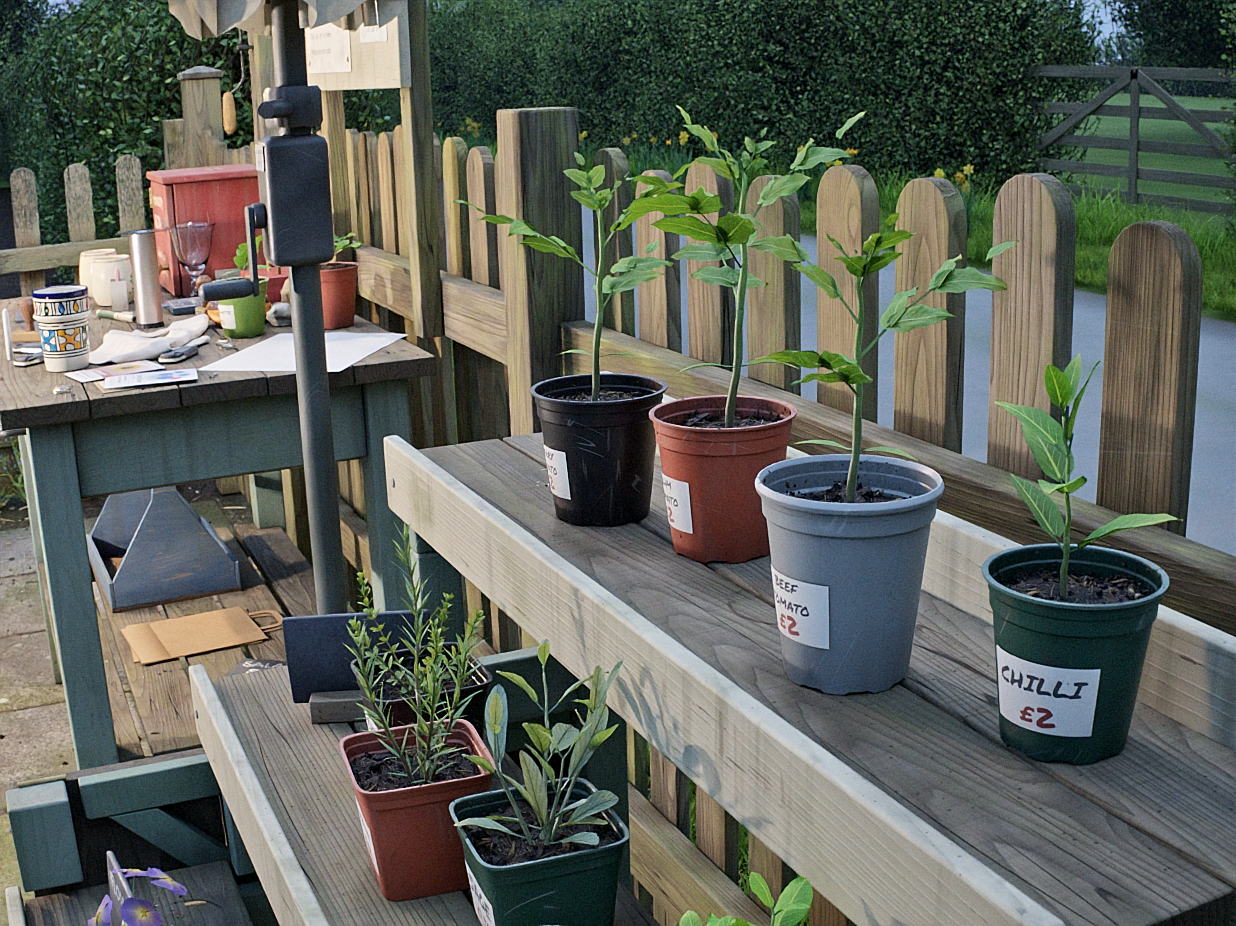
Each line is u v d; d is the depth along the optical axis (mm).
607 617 863
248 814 1028
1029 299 1033
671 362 1510
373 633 1172
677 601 913
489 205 2065
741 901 1578
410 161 2110
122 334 2271
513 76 19547
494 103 20212
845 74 12481
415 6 2046
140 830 1278
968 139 11291
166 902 1242
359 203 2721
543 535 1050
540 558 956
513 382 1826
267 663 2348
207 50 4795
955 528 879
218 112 4039
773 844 707
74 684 1972
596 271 1735
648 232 1591
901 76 11835
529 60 19135
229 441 2004
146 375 1954
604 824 847
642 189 1589
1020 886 579
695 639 852
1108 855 598
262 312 2256
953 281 747
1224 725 690
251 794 1025
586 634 898
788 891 648
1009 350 1063
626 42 16483
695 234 922
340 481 3147
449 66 21768
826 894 665
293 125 1623
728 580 947
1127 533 930
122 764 1293
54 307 2009
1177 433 919
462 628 1316
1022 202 1024
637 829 1761
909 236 710
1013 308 1051
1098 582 714
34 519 2869
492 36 20750
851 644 756
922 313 737
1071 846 607
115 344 2183
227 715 1194
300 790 1064
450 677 1078
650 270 1061
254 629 2494
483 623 2348
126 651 2423
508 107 20228
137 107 5277
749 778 722
